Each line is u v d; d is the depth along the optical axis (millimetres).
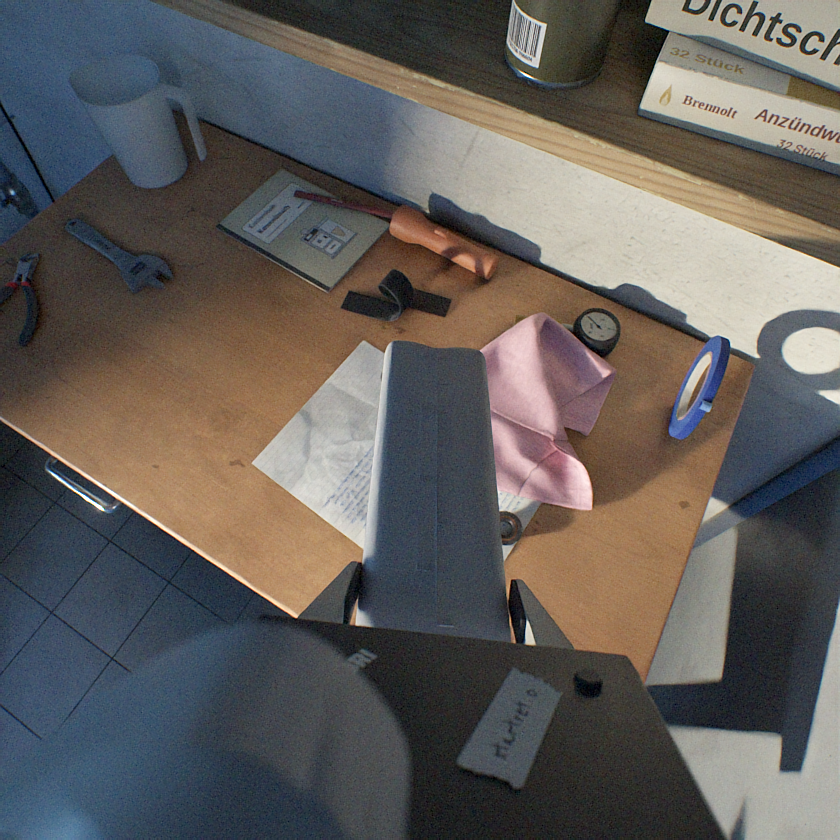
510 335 727
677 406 691
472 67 374
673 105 339
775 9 299
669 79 328
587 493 649
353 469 668
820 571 697
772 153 336
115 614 1391
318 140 862
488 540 244
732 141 341
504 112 360
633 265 737
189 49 852
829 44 297
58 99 1169
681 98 334
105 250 807
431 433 286
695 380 688
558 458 674
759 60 320
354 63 390
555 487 658
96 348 742
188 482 659
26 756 51
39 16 981
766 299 673
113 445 679
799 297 648
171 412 700
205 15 426
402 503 252
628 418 703
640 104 348
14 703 1299
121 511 1510
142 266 789
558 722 113
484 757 102
